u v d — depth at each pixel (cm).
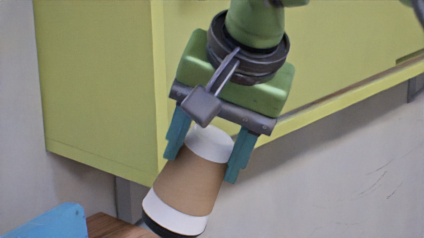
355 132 181.0
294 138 166.1
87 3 111.3
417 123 198.9
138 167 113.6
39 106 121.6
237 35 79.4
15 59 117.2
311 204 174.7
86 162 119.6
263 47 79.8
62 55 116.8
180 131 88.2
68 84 117.6
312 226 176.5
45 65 119.4
